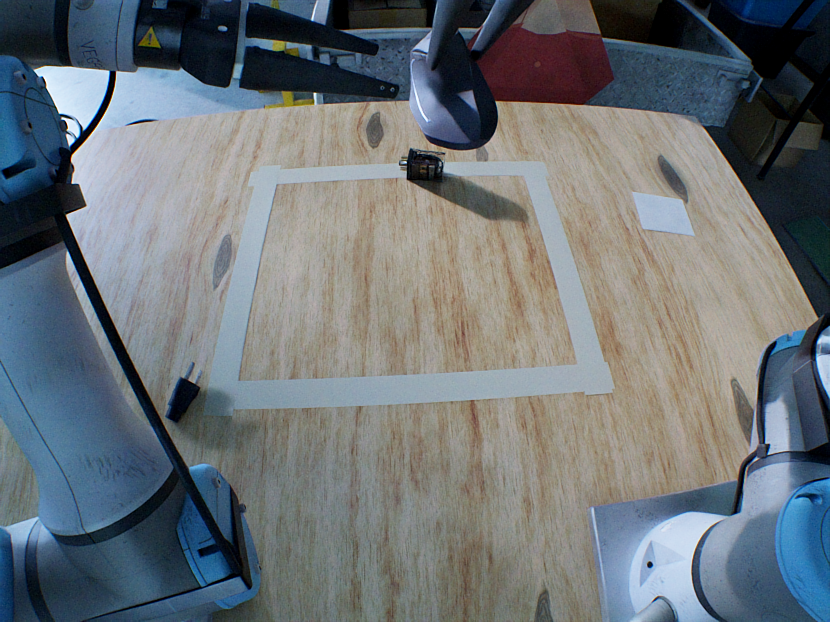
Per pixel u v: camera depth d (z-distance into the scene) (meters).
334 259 0.605
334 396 0.500
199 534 0.228
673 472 0.446
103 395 0.212
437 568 0.404
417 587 0.394
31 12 0.209
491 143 0.740
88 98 2.329
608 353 0.527
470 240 0.622
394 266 0.598
